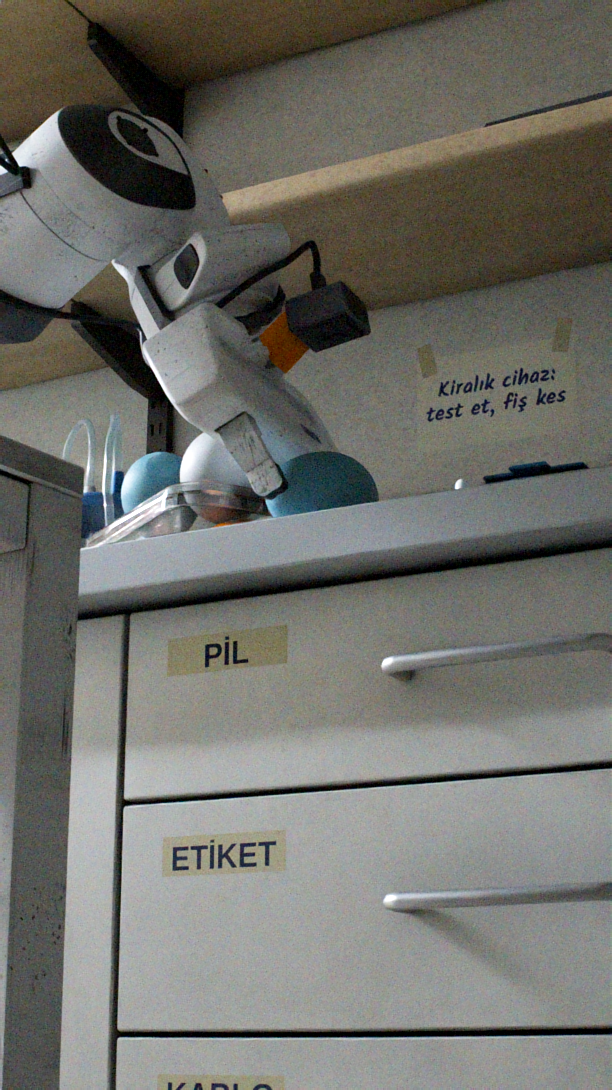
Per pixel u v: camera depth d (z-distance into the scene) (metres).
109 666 1.072
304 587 1.040
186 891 1.002
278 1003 0.954
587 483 0.921
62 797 0.745
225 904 0.987
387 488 1.700
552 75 1.743
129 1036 1.013
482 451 1.662
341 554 0.980
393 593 0.992
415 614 0.982
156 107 1.921
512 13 1.788
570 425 1.624
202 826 1.009
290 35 1.853
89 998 1.012
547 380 1.648
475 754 0.941
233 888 0.988
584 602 0.935
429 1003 0.913
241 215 1.548
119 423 1.882
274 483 1.021
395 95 1.829
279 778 0.993
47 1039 0.711
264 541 1.007
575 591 0.939
